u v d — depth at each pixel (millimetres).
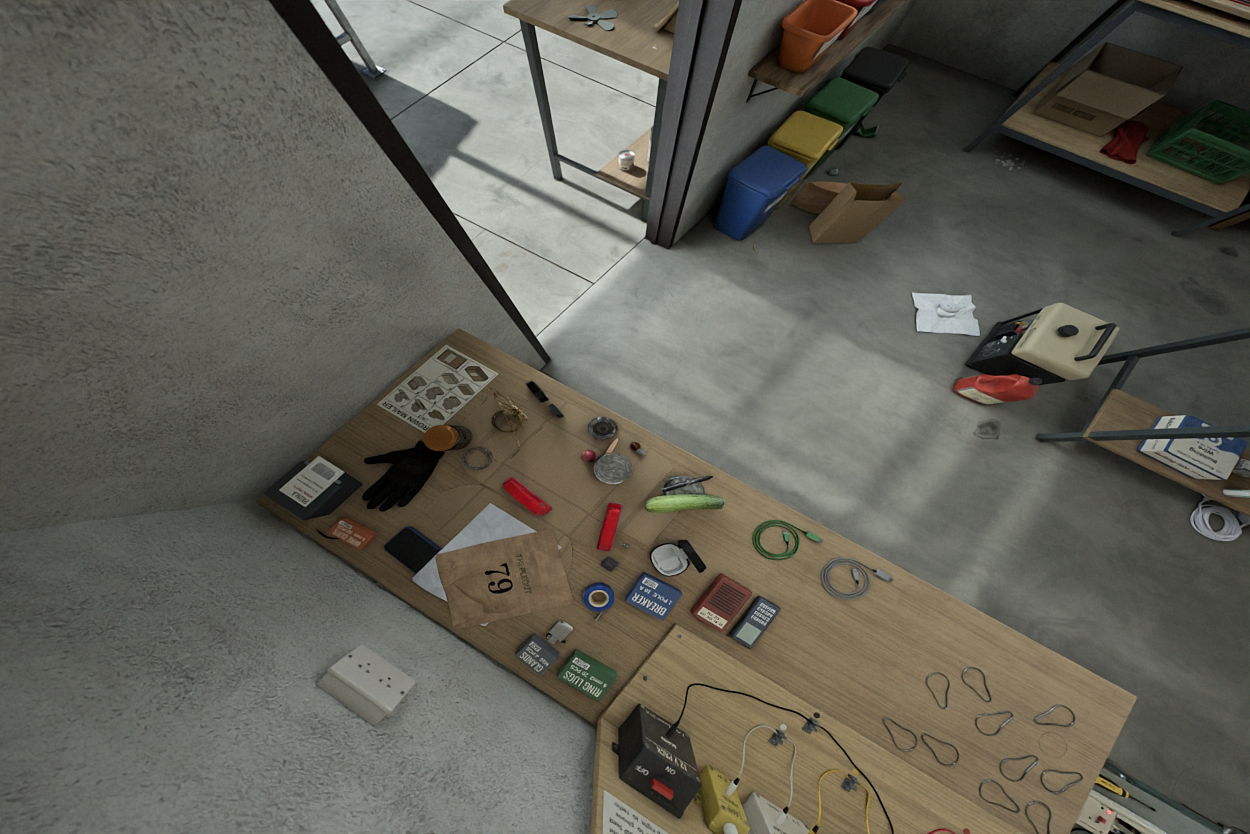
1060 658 808
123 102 342
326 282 627
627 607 825
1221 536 1660
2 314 379
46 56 298
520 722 689
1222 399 1841
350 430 919
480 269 915
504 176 2139
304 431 856
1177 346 1575
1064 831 732
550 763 641
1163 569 1638
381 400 938
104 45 314
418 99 2280
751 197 1713
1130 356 1716
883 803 731
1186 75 1973
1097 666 1540
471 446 912
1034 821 735
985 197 2137
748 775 740
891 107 2303
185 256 458
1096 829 762
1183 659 1550
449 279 855
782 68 1229
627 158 1835
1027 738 770
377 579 834
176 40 339
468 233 2040
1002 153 2220
